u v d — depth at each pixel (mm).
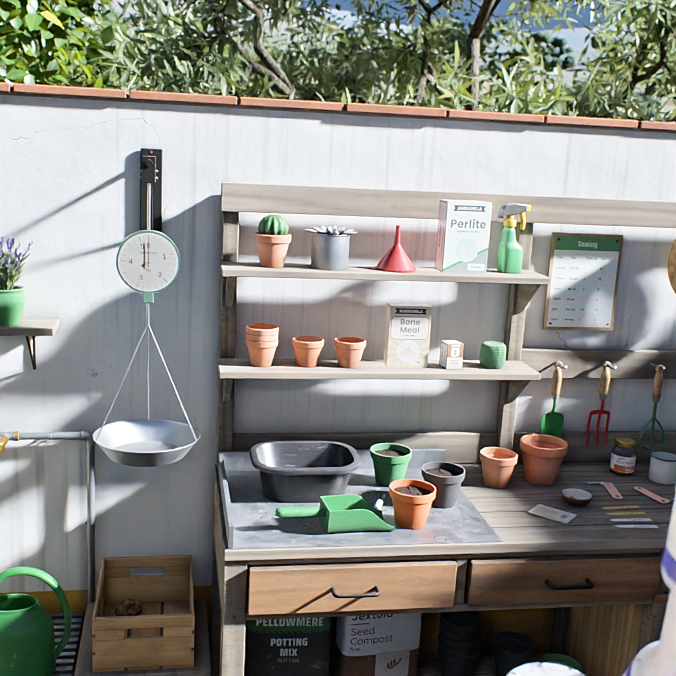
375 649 2743
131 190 2559
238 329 2697
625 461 2836
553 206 2706
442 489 2492
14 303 2438
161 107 2525
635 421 2989
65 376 2641
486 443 2880
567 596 2380
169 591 2758
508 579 2339
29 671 2395
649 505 2624
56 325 2530
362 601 2281
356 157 2647
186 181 2580
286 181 2627
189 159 2568
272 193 2557
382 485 2655
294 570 2231
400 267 2551
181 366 2692
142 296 2628
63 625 2700
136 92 2490
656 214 2768
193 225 2609
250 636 2653
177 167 2567
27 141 2485
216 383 2721
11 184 2502
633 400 2971
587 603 2420
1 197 2505
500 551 2326
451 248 2579
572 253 2809
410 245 2731
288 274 2472
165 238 2346
